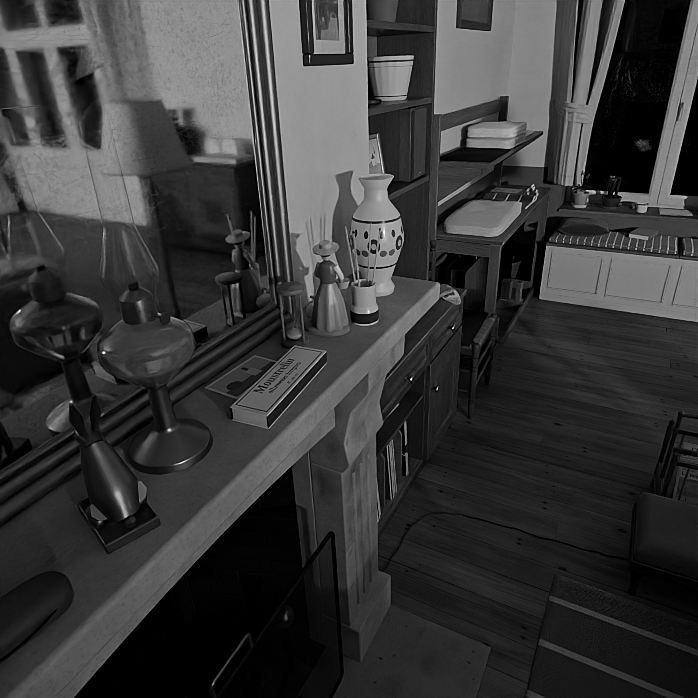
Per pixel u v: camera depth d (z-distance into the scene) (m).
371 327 1.167
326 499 1.506
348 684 1.726
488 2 3.403
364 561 1.710
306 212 1.222
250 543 1.682
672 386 3.204
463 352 2.830
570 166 4.095
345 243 1.414
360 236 1.241
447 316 2.383
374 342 1.105
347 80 1.268
